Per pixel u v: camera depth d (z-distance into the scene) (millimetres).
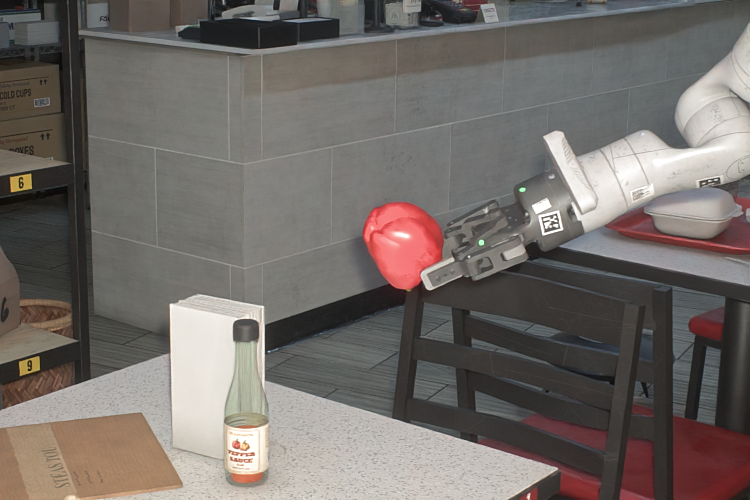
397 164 4531
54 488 1414
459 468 1492
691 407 3026
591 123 5482
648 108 5837
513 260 1353
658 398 1953
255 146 3987
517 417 3692
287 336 4236
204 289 4164
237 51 3855
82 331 2924
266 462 1440
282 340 4220
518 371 1952
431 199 4715
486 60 4833
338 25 4169
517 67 4995
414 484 1449
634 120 5758
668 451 1981
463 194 4861
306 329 4302
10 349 2864
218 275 4114
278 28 3880
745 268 2316
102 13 5866
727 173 1376
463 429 2006
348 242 4399
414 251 1367
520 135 5088
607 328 1851
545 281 1914
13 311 2981
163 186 4194
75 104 2808
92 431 1565
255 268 4075
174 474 1454
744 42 1310
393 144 4497
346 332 4375
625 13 5547
